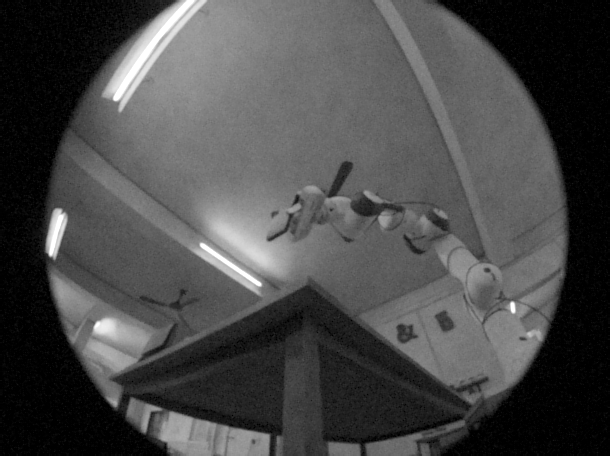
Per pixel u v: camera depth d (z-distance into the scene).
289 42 1.860
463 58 1.897
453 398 0.915
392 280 3.890
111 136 2.280
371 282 3.909
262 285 3.669
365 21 1.755
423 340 3.410
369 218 0.726
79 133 2.206
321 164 2.586
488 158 2.184
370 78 2.052
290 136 2.387
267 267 3.623
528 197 2.881
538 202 2.933
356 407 0.866
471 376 2.673
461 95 1.822
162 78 1.978
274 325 0.427
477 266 0.691
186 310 4.363
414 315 3.764
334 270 3.698
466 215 3.065
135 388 0.644
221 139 2.384
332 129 2.351
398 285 3.982
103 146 2.341
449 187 2.790
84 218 2.950
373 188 2.788
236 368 0.568
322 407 0.843
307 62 1.966
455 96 1.831
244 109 2.208
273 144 2.435
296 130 2.351
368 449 2.842
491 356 2.658
